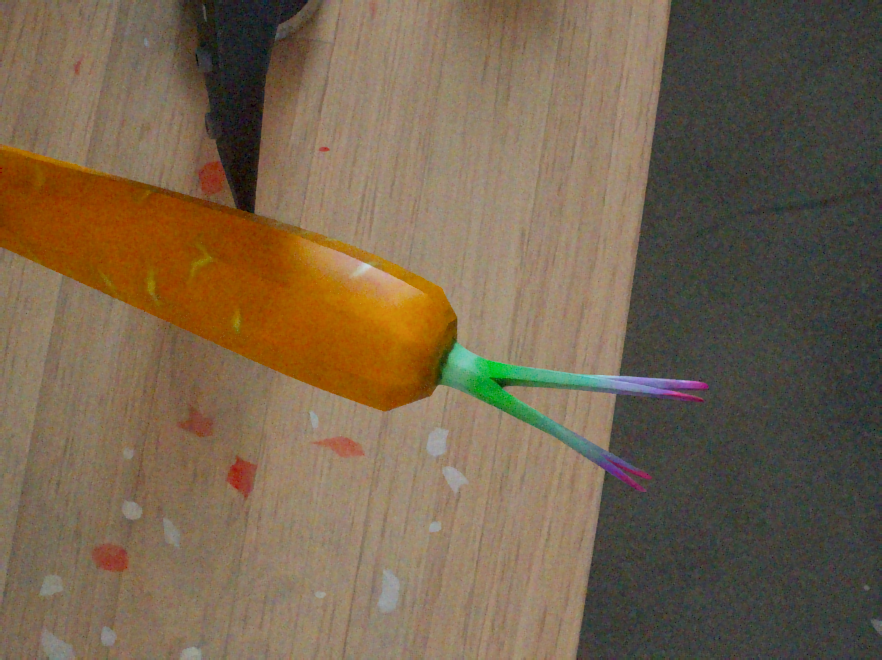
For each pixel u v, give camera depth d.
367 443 0.704
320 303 0.369
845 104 1.562
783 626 1.485
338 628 0.692
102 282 0.387
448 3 0.735
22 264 0.715
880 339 1.527
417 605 0.694
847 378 1.521
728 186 1.548
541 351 0.711
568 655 0.691
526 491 0.701
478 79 0.729
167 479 0.701
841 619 1.486
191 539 0.697
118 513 0.698
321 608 0.693
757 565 1.493
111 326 0.711
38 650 0.689
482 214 0.720
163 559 0.695
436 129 0.725
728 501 1.502
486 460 0.703
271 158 0.723
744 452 1.509
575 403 0.707
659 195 1.546
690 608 1.487
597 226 0.719
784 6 1.576
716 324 1.527
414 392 0.374
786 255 1.538
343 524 0.699
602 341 0.712
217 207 0.385
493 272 0.716
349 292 0.370
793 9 1.576
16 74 0.728
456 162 0.723
